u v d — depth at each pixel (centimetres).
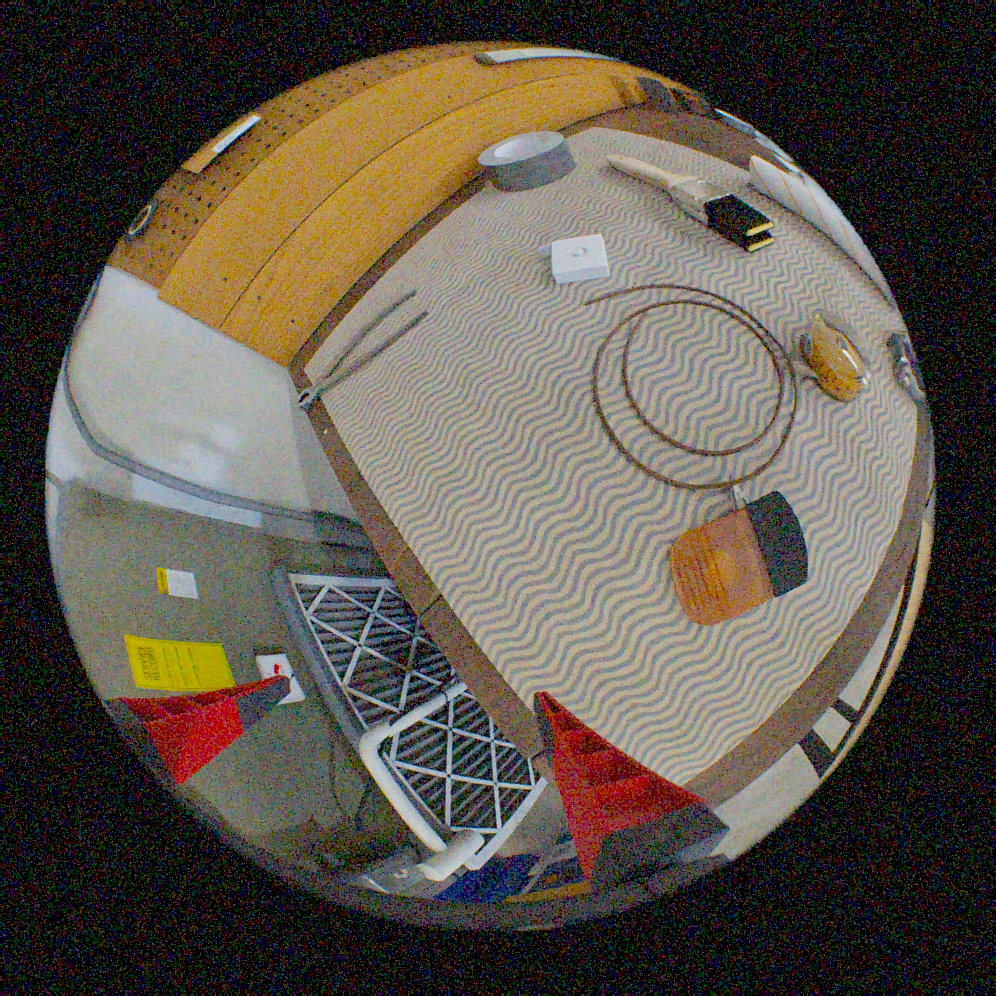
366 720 46.2
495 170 32.3
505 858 82.0
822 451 16.4
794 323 18.4
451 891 55.9
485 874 70.7
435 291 35.4
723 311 21.5
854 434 15.0
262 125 14.1
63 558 13.7
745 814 54.4
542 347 27.7
